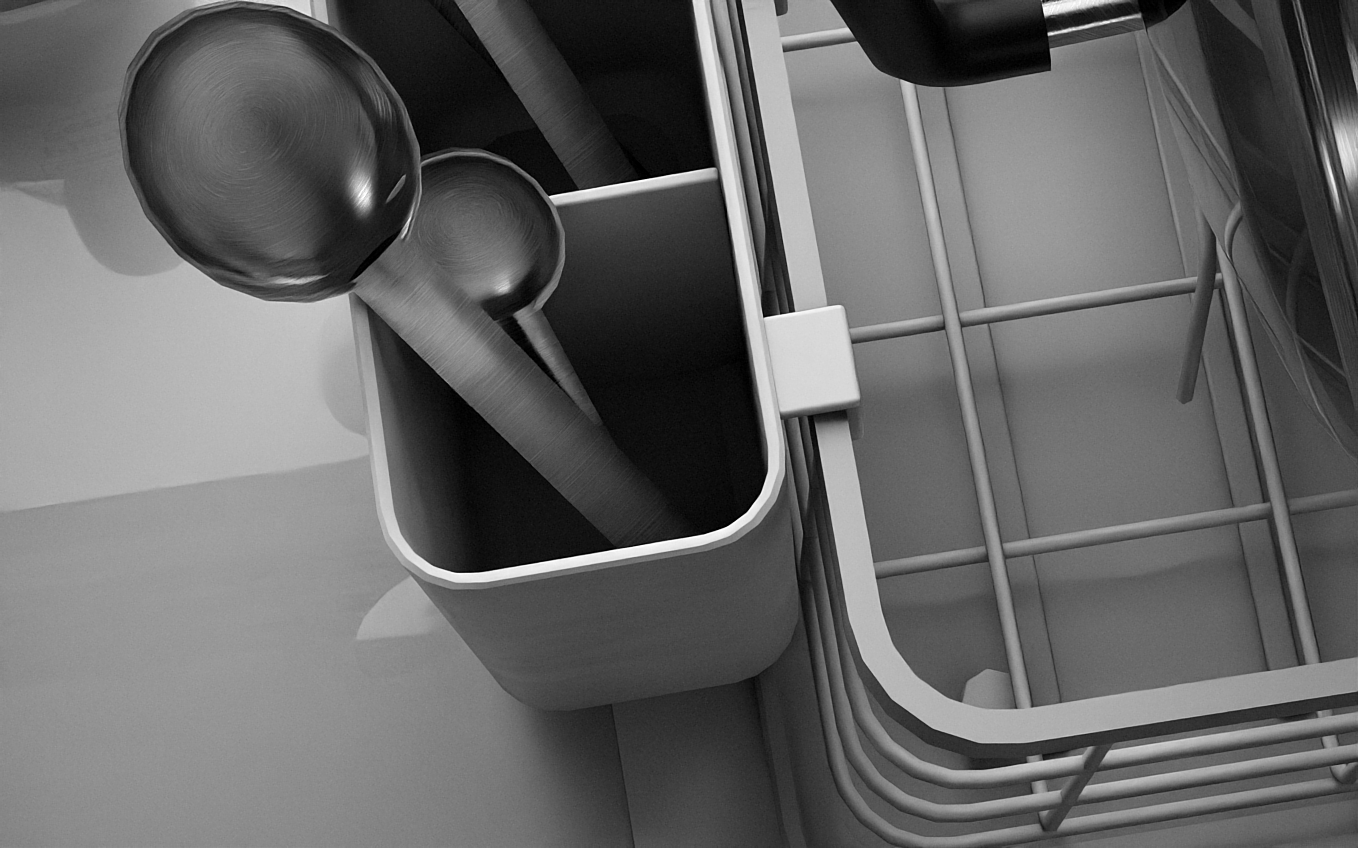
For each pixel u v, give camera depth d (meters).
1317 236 0.438
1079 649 0.606
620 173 0.568
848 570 0.483
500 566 0.597
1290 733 0.517
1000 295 0.626
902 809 0.547
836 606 0.524
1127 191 0.632
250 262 0.485
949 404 0.620
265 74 0.472
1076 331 0.624
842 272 0.628
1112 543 0.612
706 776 0.604
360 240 0.494
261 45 0.468
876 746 0.518
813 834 0.593
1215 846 0.592
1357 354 0.447
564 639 0.528
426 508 0.527
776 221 0.506
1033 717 0.477
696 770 0.604
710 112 0.515
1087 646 0.606
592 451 0.535
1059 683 0.604
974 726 0.477
